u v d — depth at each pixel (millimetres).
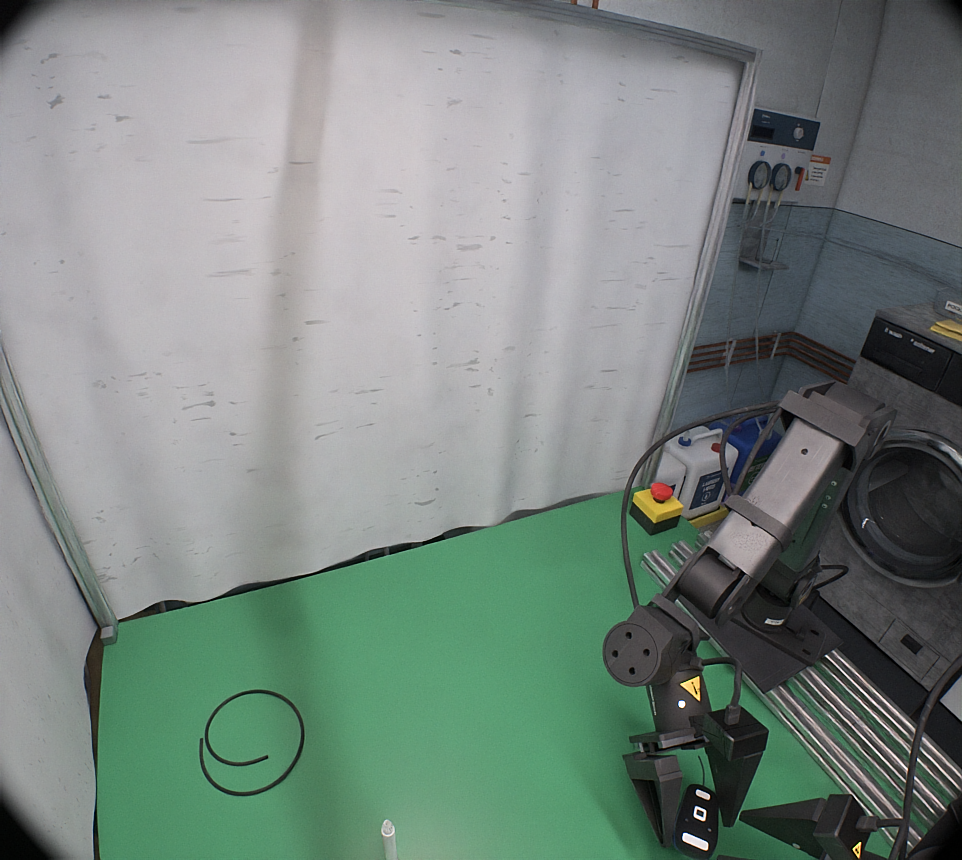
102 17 432
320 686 706
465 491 954
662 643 485
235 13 481
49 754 466
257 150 554
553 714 699
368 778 609
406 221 669
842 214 2229
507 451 932
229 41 491
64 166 480
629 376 977
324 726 659
